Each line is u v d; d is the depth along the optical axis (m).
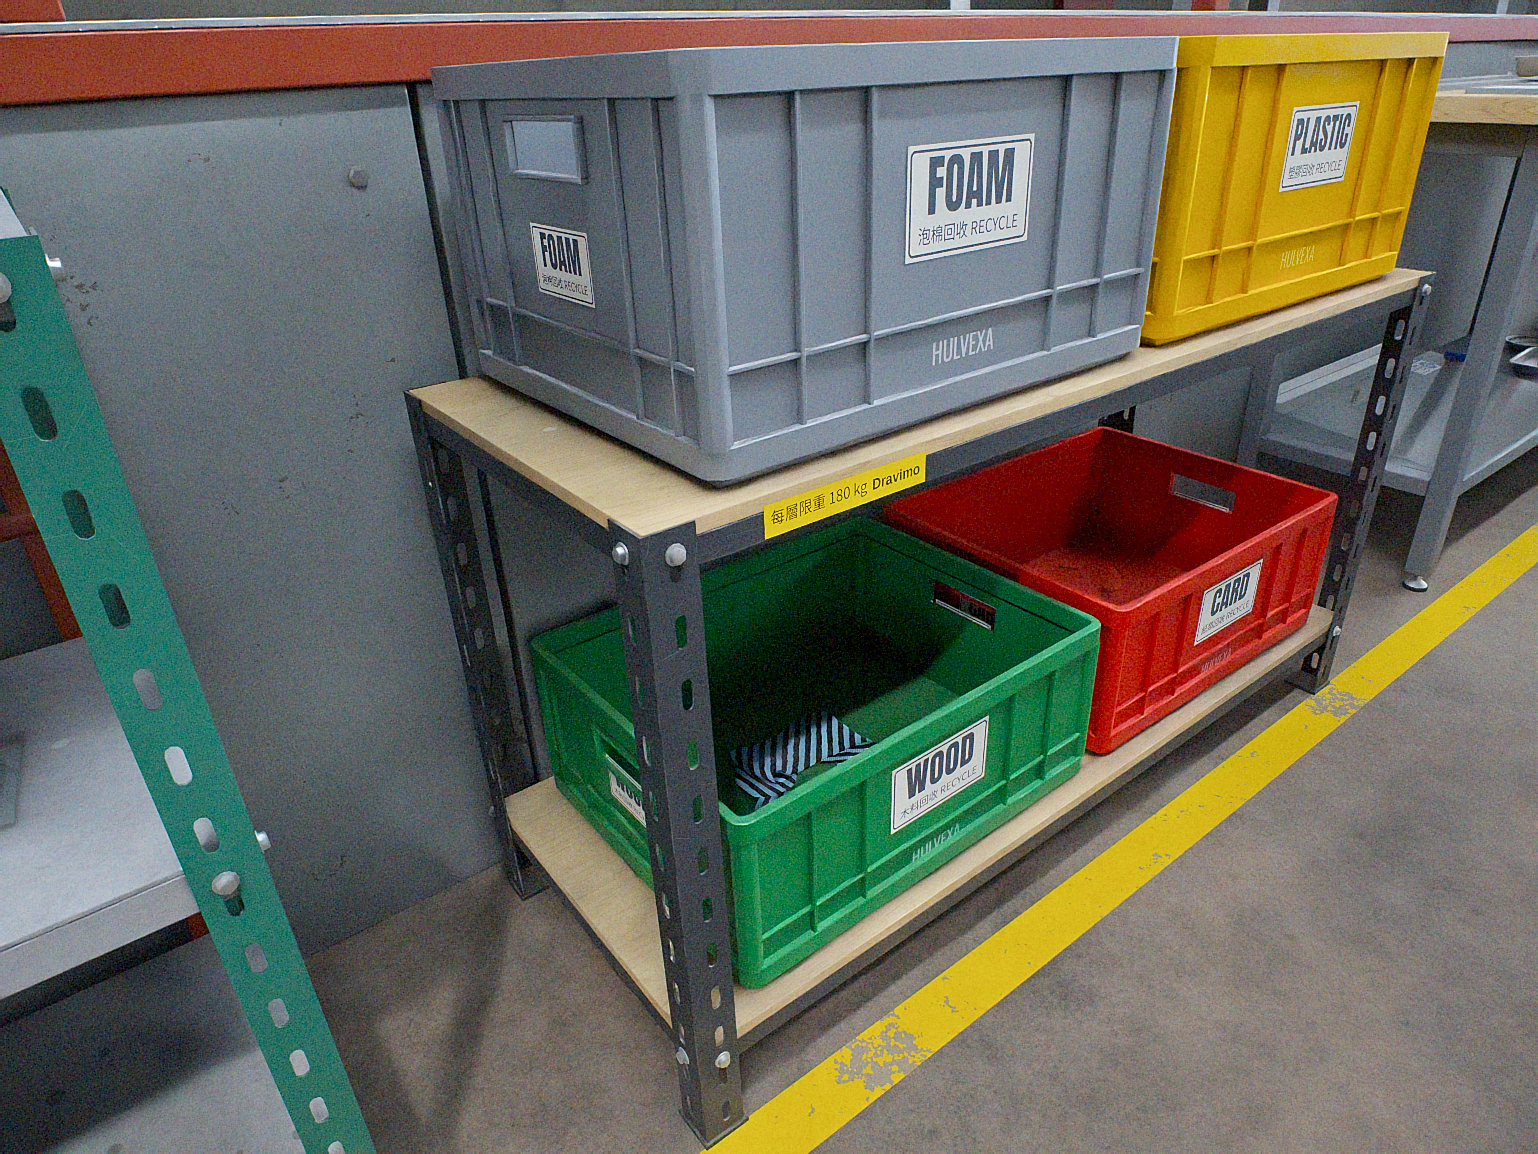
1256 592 1.240
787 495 0.653
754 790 1.079
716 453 0.625
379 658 0.999
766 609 1.229
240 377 0.830
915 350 0.712
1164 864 1.144
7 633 0.789
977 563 1.188
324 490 0.906
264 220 0.800
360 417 0.903
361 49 0.789
